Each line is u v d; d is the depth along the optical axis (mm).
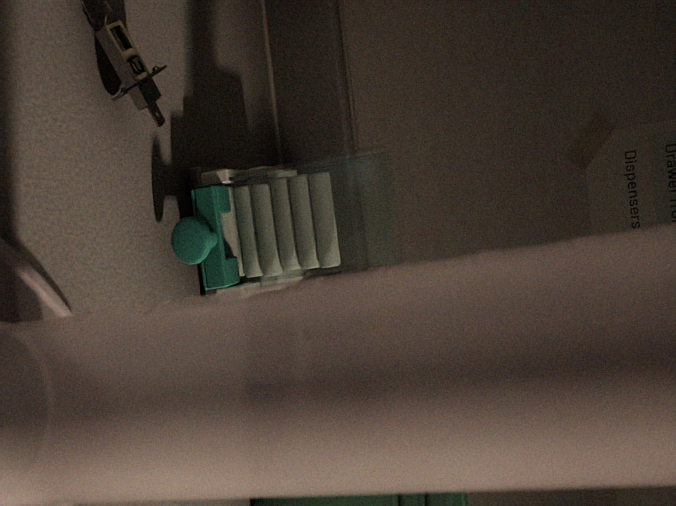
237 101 353
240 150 350
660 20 361
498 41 387
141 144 254
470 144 394
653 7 362
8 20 190
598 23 370
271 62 407
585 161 374
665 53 361
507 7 384
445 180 399
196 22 314
